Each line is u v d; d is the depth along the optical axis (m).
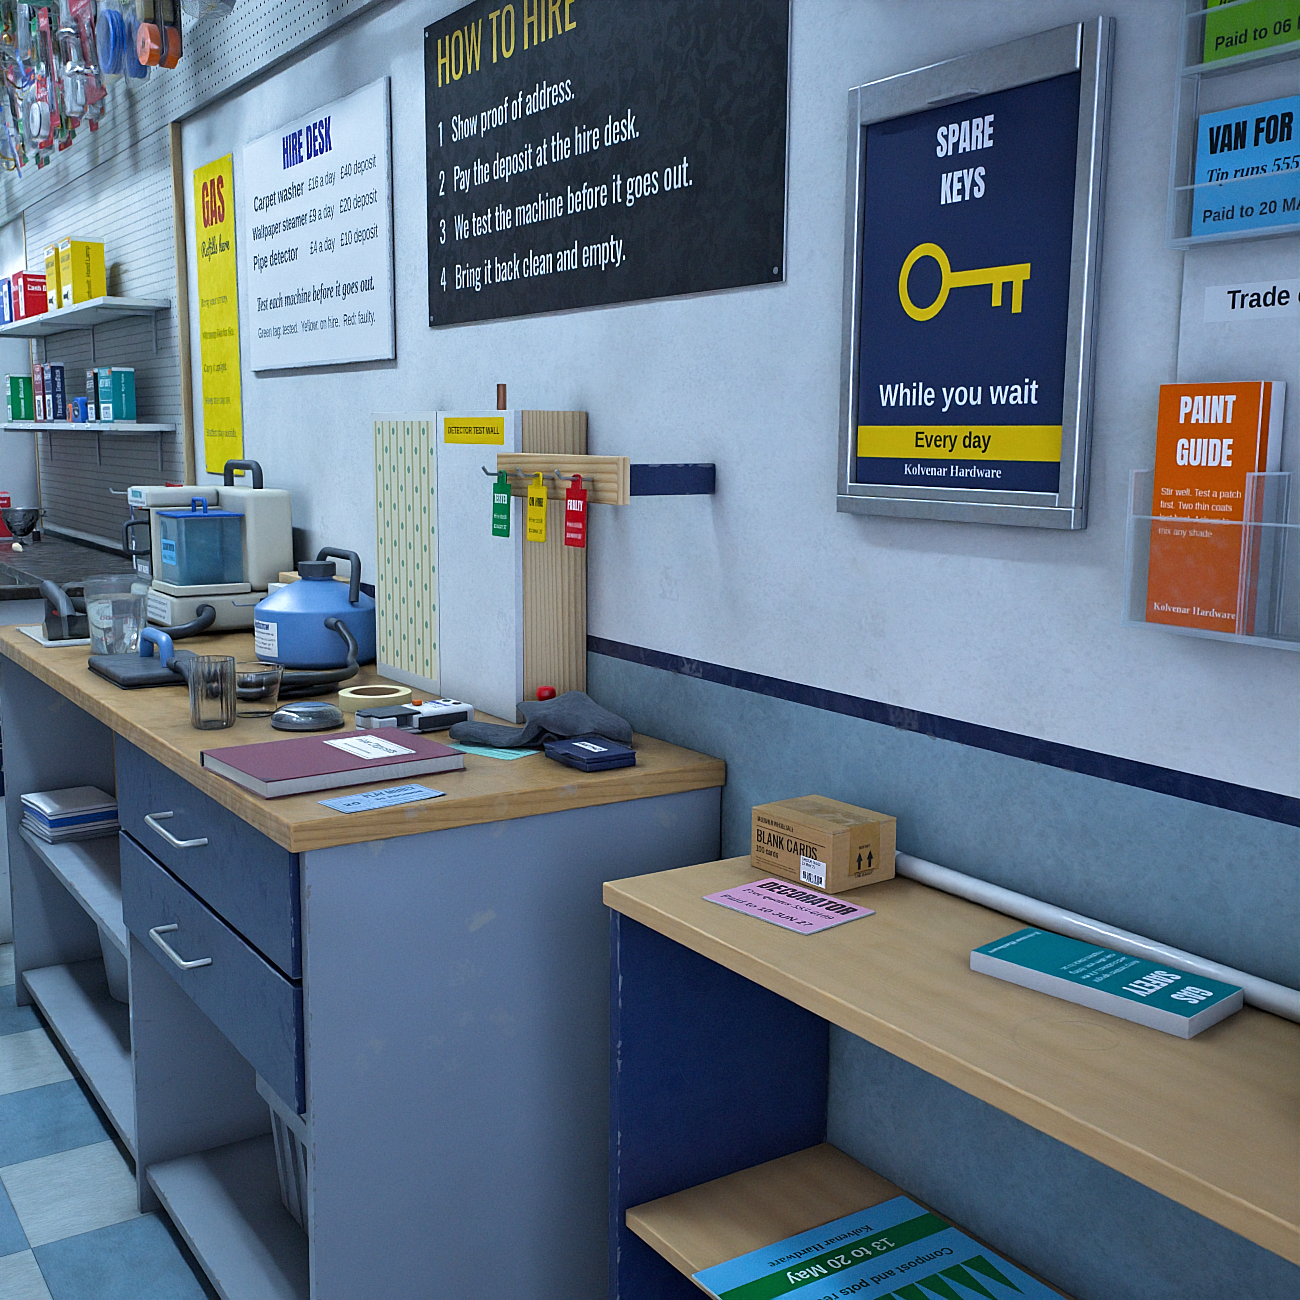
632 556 2.091
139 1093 2.403
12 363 5.332
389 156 2.660
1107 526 1.389
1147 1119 1.060
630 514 2.087
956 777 1.581
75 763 3.289
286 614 2.618
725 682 1.924
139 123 3.934
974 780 1.559
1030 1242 1.544
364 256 2.775
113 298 3.749
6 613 3.593
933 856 1.621
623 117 2.018
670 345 1.972
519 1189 1.850
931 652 1.599
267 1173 2.400
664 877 1.620
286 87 3.075
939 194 1.522
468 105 2.395
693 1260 1.553
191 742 2.020
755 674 1.868
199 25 3.452
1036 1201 1.532
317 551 3.136
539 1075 1.844
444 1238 1.798
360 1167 1.721
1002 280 1.459
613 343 2.090
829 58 1.666
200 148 3.584
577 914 1.844
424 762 1.836
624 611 2.120
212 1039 2.459
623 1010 1.617
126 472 4.338
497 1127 1.819
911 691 1.630
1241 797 1.291
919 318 1.559
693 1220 1.630
